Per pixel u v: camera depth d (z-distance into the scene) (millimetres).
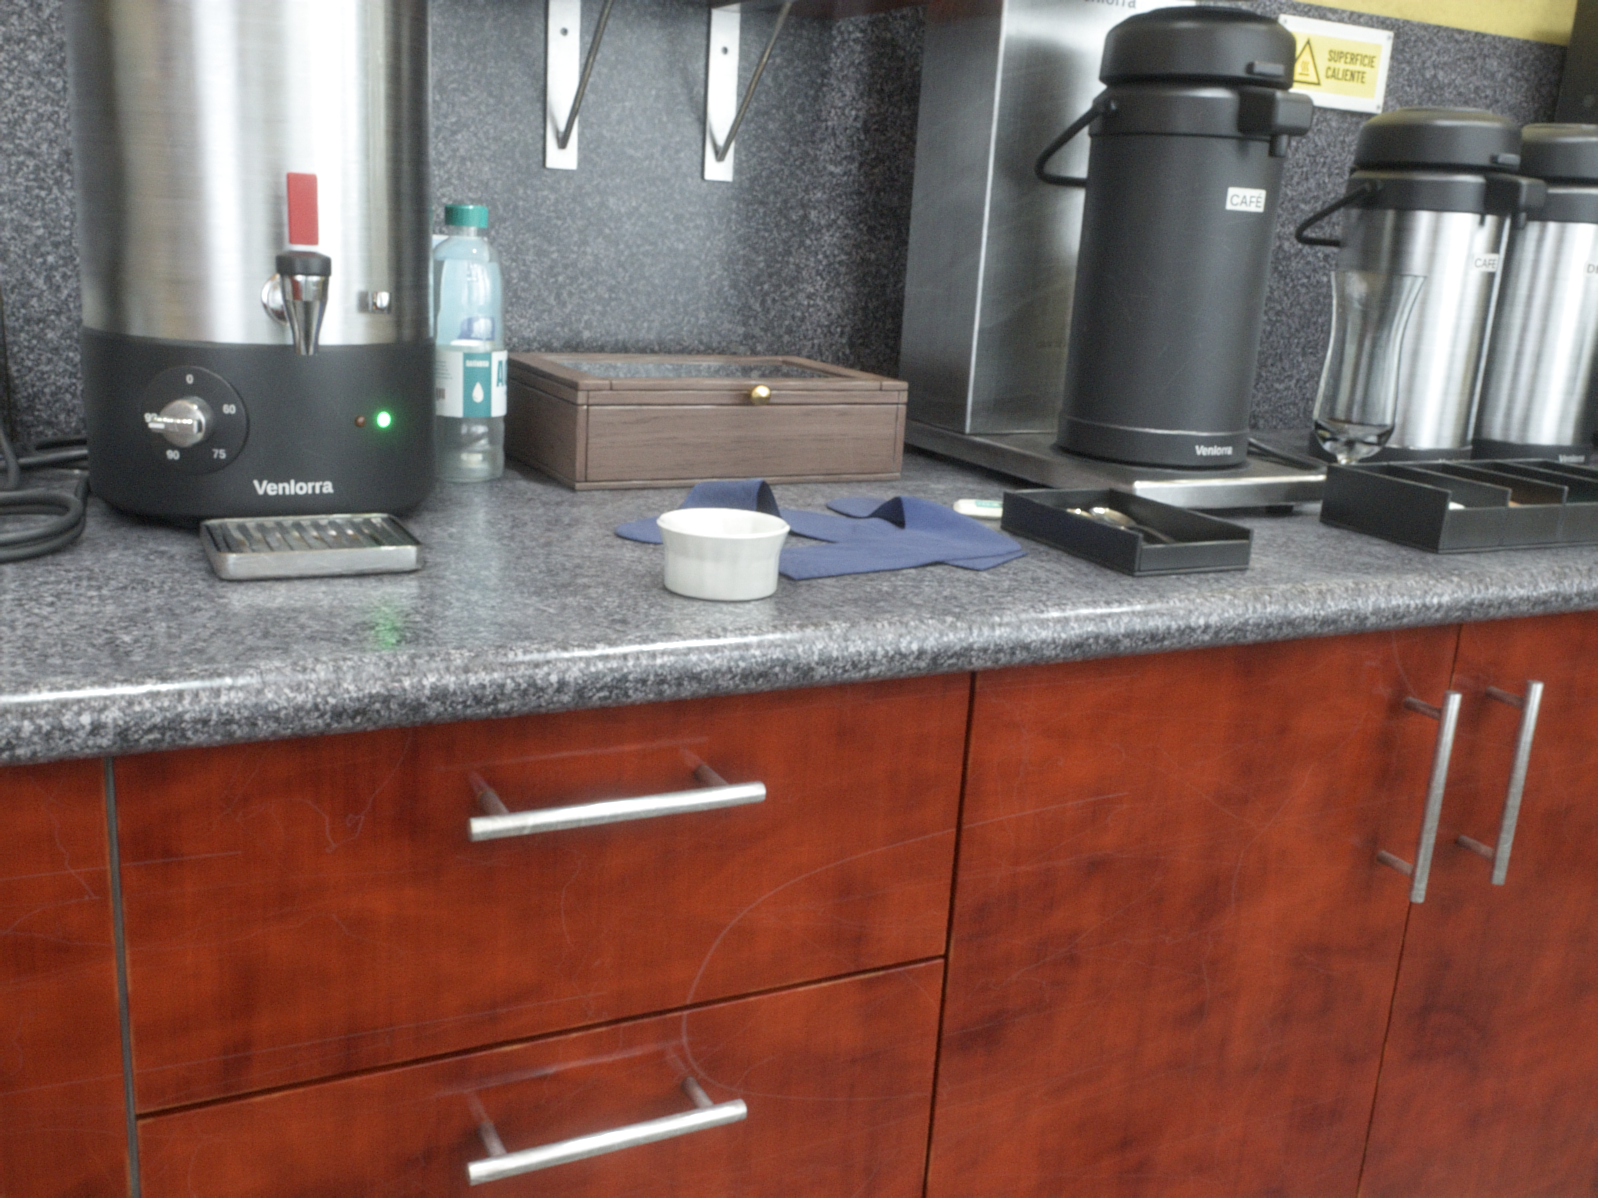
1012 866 992
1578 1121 1400
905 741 925
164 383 921
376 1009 808
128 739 671
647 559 961
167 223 899
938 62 1378
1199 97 1158
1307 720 1087
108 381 942
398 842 789
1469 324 1494
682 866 874
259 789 748
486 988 836
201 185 892
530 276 1391
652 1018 892
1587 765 1260
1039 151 1336
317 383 941
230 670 696
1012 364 1382
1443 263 1473
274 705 696
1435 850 1195
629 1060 892
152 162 892
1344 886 1155
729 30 1410
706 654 797
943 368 1404
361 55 915
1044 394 1407
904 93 1517
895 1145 1009
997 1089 1040
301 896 772
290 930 774
